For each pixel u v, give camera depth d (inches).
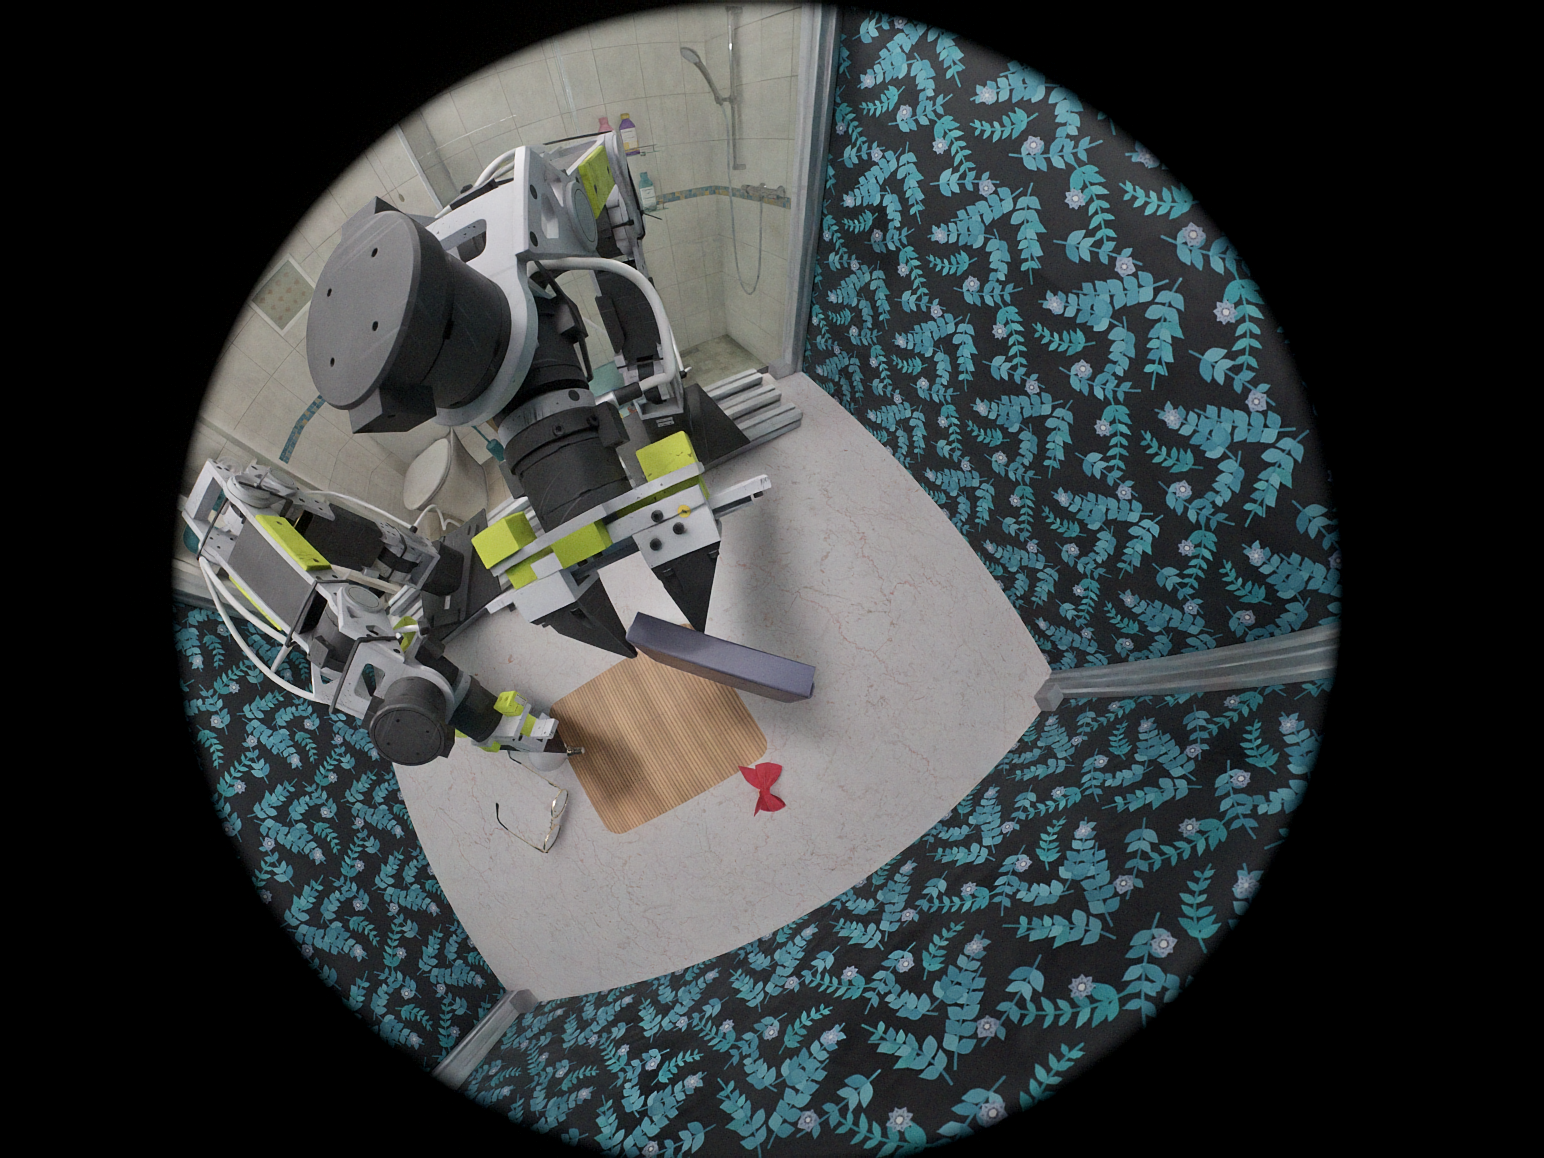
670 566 6.36
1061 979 3.18
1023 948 5.10
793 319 20.71
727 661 7.31
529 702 17.70
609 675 18.24
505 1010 7.83
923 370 15.99
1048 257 6.14
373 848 9.51
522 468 4.86
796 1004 7.53
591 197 4.10
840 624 19.36
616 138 3.97
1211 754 4.49
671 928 13.31
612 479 5.68
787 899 14.13
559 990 10.58
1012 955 5.13
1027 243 6.38
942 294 11.49
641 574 20.40
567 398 4.73
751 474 22.73
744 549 20.89
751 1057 5.21
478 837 14.36
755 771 16.32
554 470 4.91
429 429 43.63
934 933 8.18
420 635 8.15
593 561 6.61
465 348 2.43
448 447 45.88
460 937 10.54
